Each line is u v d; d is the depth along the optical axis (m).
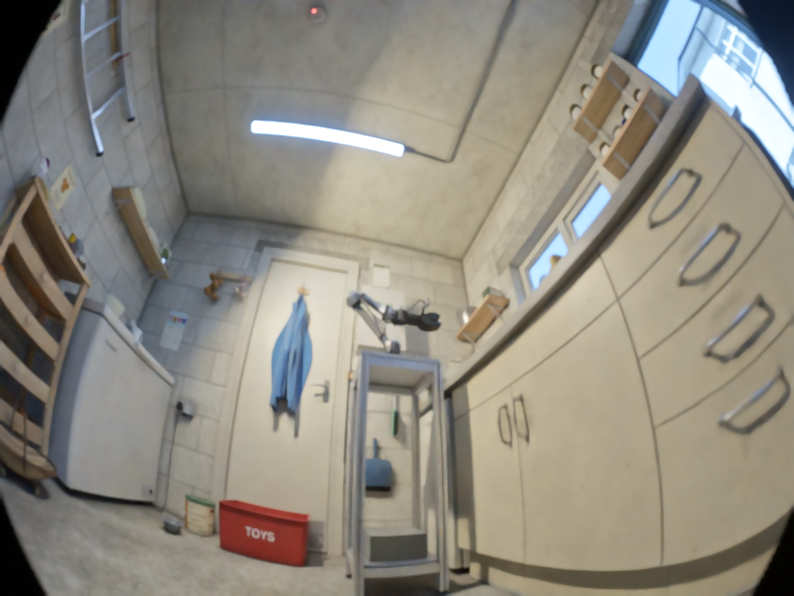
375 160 1.972
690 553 0.155
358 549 0.803
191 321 1.734
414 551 0.887
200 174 1.867
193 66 1.130
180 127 1.472
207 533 1.007
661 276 0.390
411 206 2.323
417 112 1.667
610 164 0.909
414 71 1.435
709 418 0.228
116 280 1.207
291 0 0.983
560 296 0.731
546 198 1.562
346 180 2.105
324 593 0.744
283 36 1.166
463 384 1.291
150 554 0.456
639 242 0.453
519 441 0.816
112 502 0.621
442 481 1.010
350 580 0.932
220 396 1.580
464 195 2.216
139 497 0.860
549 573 0.561
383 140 1.821
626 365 0.470
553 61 1.238
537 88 1.423
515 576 0.696
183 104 1.331
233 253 2.124
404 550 0.881
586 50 1.026
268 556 0.973
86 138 0.578
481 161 1.951
